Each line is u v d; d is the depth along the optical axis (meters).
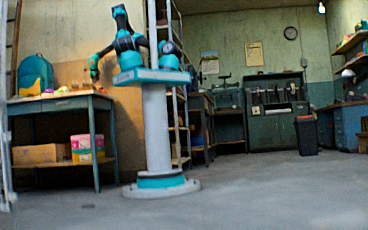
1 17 1.306
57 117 3.136
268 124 5.890
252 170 3.362
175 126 3.274
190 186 2.315
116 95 3.120
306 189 2.055
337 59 5.977
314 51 6.377
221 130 6.400
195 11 6.342
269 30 6.417
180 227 1.423
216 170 3.649
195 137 5.050
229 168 3.747
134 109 3.111
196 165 4.473
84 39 3.147
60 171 3.122
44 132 3.138
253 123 5.900
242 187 2.369
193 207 1.822
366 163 2.995
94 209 1.912
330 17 6.089
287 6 6.417
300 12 6.405
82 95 2.562
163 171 2.400
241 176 2.974
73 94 2.535
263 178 2.726
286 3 6.254
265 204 1.747
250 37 6.426
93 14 3.150
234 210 1.673
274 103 5.896
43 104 2.573
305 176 2.609
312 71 6.369
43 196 2.491
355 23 4.870
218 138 6.398
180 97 3.586
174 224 1.480
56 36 3.159
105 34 3.140
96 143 2.720
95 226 1.504
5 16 1.321
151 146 2.400
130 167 3.098
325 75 6.358
